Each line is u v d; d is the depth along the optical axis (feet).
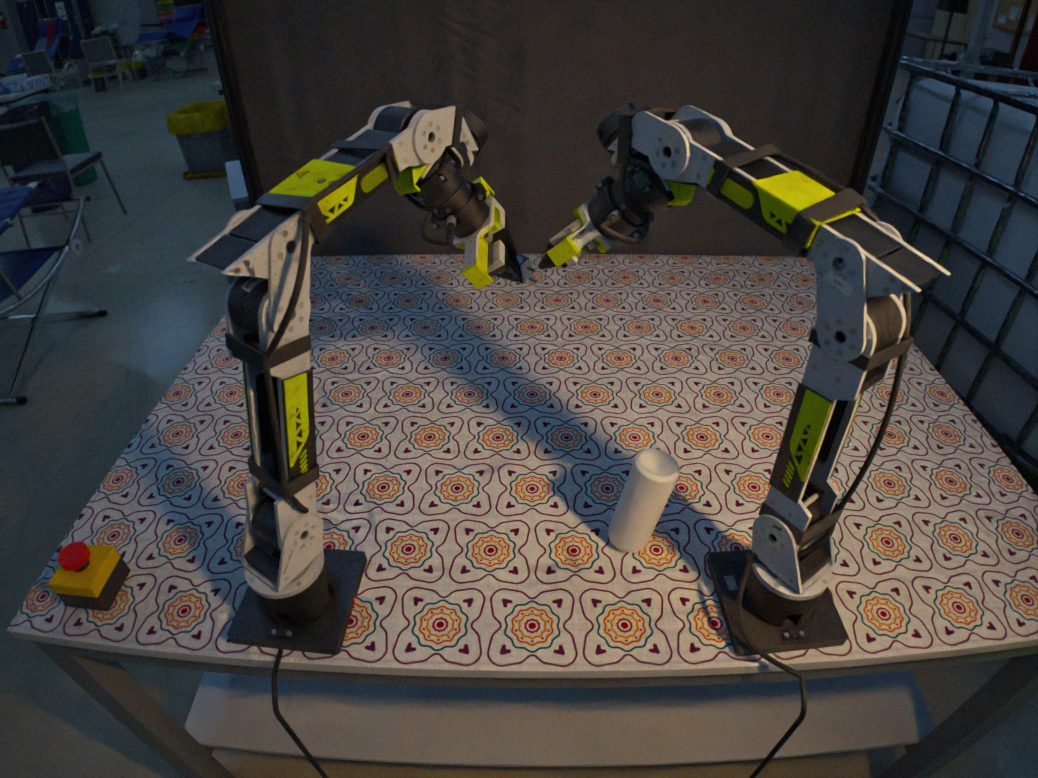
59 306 9.438
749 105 4.210
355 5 3.821
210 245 1.635
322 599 2.258
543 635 2.267
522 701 3.652
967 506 2.721
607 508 2.781
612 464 3.012
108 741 3.971
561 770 3.970
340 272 4.747
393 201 4.720
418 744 3.427
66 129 14.013
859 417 3.278
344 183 1.726
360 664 2.163
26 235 11.460
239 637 2.182
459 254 4.980
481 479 2.936
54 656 2.364
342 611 2.290
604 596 2.404
